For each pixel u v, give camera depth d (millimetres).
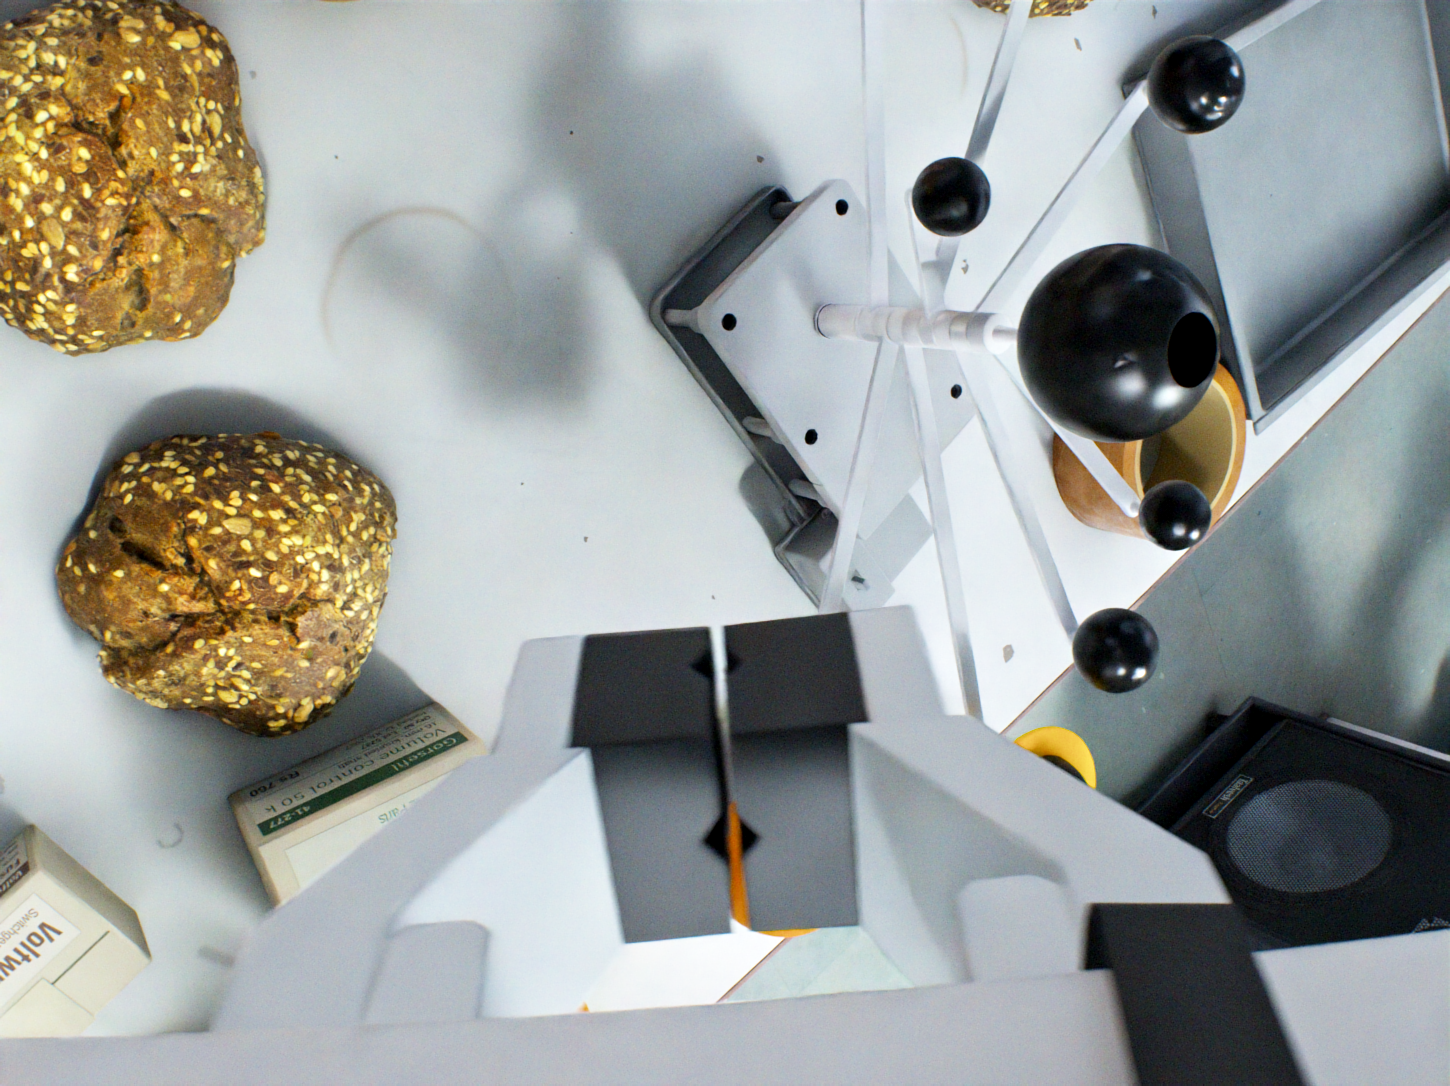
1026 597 686
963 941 63
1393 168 788
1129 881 65
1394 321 825
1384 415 2177
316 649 453
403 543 498
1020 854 70
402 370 484
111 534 421
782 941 641
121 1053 52
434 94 470
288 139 446
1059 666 711
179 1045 52
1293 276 752
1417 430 2244
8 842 439
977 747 78
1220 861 1788
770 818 87
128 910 459
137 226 391
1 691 429
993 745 78
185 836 473
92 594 423
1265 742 1942
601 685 90
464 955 65
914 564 639
